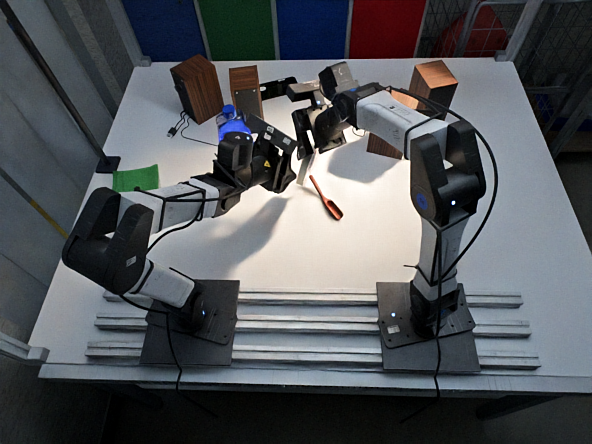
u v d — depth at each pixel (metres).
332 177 1.141
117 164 1.189
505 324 0.867
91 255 0.532
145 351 0.861
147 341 0.872
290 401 1.595
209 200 0.643
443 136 0.583
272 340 0.899
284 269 0.992
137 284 0.605
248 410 1.583
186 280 0.747
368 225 1.050
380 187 1.115
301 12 1.587
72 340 0.918
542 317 0.902
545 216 1.043
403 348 0.842
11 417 1.025
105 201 0.541
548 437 1.493
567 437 1.490
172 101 1.341
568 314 0.903
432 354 0.833
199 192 0.656
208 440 1.533
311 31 1.654
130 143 1.245
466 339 0.847
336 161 1.172
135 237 0.530
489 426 1.520
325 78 0.793
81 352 0.902
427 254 0.688
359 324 0.885
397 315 0.871
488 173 1.126
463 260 0.985
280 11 1.585
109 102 1.686
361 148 1.195
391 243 1.019
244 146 0.742
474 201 0.594
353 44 1.700
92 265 0.528
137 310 0.950
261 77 1.389
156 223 0.590
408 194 1.098
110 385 1.191
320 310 0.932
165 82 1.395
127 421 1.580
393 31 1.648
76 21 1.386
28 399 1.087
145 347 0.865
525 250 0.993
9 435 1.018
